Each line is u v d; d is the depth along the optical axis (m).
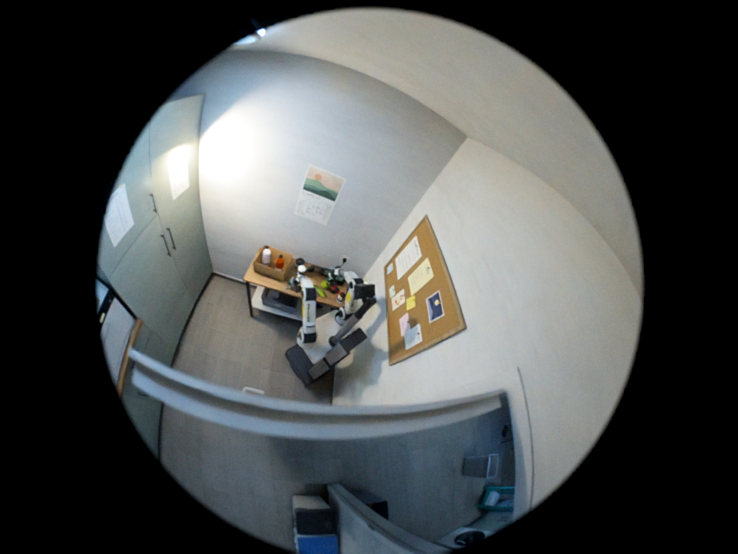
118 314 0.477
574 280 0.349
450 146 1.029
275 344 2.020
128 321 0.587
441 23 0.076
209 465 0.880
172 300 1.178
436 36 0.119
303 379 1.738
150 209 0.638
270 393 1.685
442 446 2.094
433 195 1.214
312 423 0.233
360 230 1.620
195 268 1.522
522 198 0.566
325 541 0.607
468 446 2.223
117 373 0.385
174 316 1.240
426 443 2.049
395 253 1.492
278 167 1.144
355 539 0.593
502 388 0.467
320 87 0.739
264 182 1.223
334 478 1.394
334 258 1.886
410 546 0.338
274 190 1.287
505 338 0.533
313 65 0.612
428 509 1.377
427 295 0.989
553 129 0.160
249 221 1.492
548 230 0.453
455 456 2.046
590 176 0.156
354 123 0.944
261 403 0.207
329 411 0.245
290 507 0.980
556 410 0.285
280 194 1.319
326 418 0.246
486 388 0.520
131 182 0.369
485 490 1.719
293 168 1.164
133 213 0.483
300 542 0.523
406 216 1.502
